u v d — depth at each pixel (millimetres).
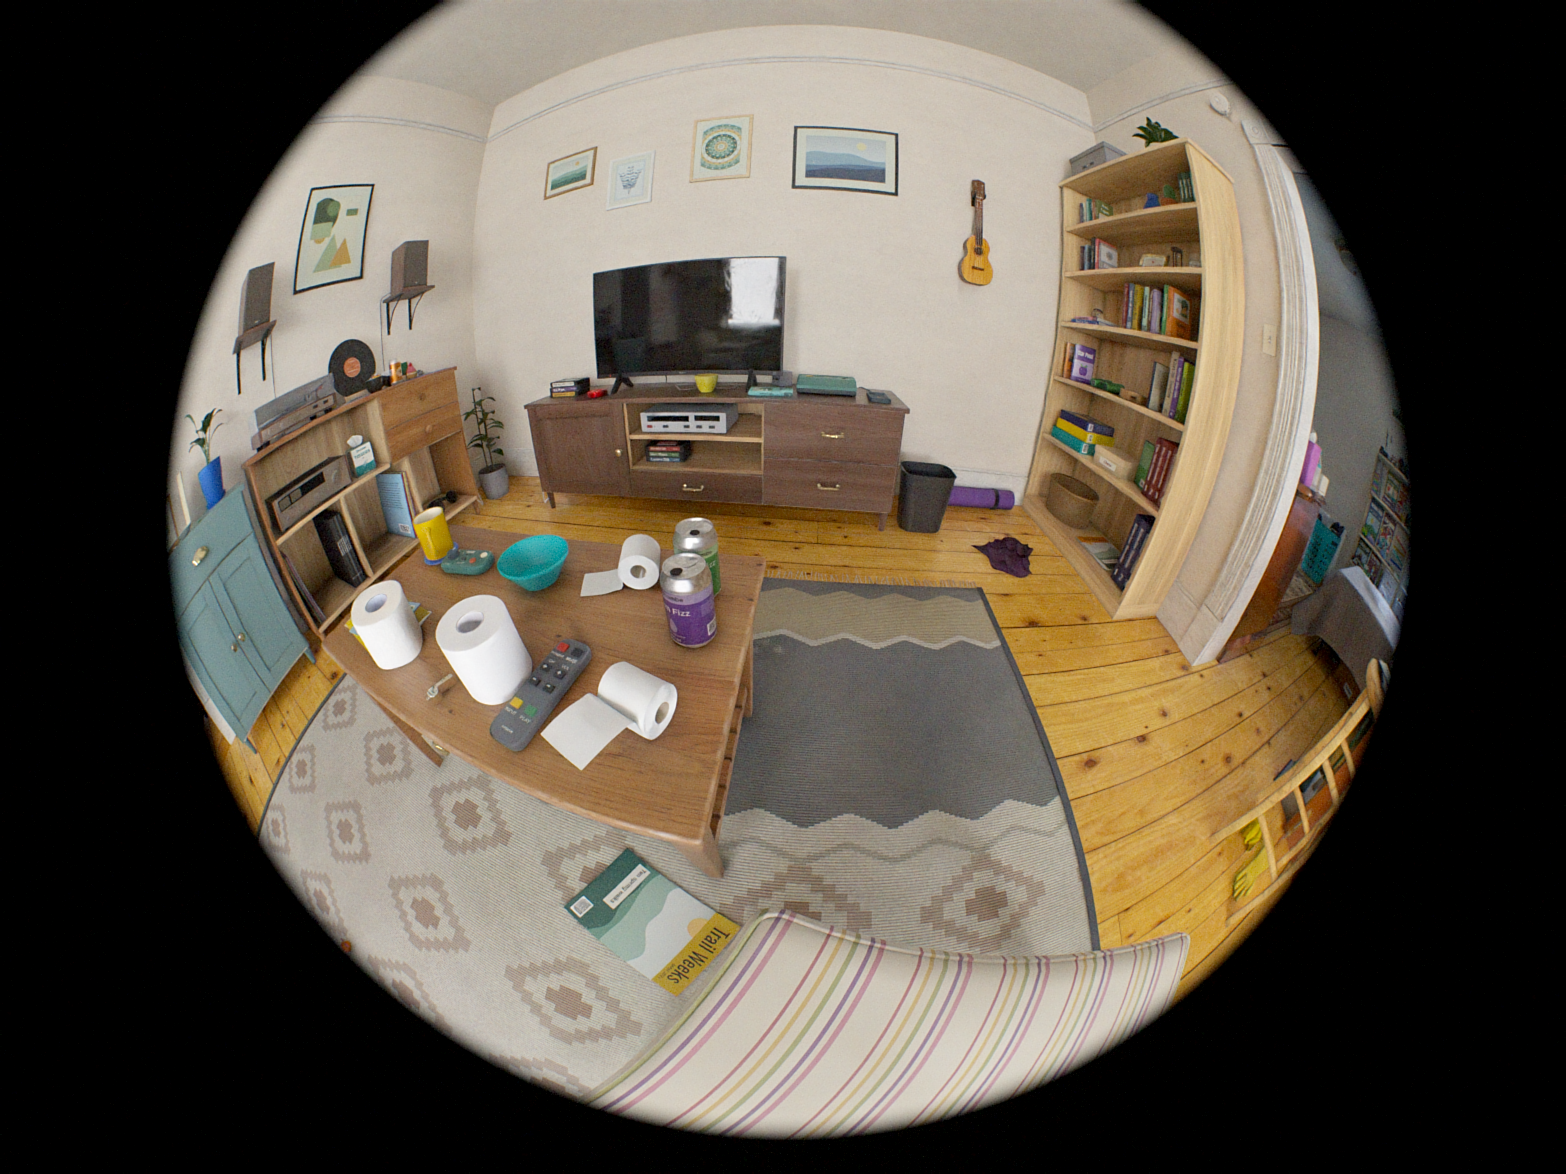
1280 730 370
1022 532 1736
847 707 897
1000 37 572
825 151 1268
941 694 921
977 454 1930
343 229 482
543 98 985
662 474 1625
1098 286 1296
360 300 815
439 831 400
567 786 297
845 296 1630
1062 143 1004
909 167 1274
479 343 1790
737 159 1310
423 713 313
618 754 346
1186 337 808
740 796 675
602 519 1716
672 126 1209
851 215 1435
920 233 1440
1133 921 218
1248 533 644
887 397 1521
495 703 364
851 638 1118
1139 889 287
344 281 654
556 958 260
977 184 1224
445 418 1356
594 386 1854
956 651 1060
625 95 1071
